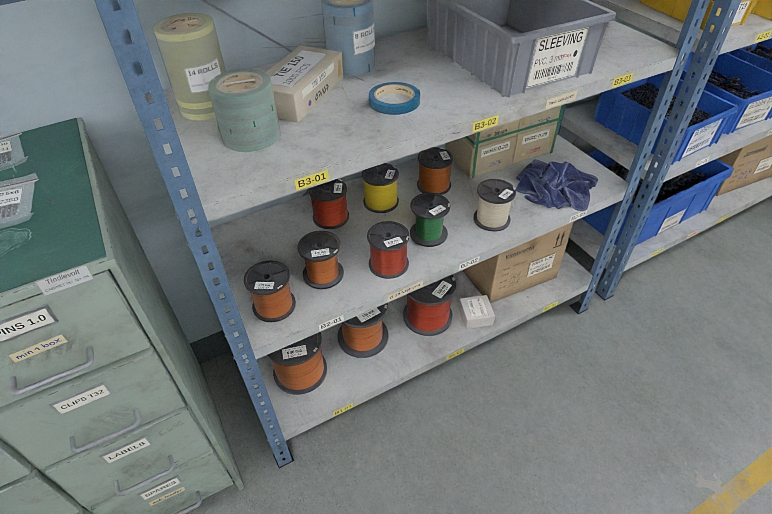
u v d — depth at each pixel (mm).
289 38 1189
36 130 1011
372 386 1491
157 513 1267
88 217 817
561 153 1609
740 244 2113
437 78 1114
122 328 851
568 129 1769
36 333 774
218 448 1250
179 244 1397
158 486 1189
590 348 1762
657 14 1374
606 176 1522
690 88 1320
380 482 1453
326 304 1190
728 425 1552
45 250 764
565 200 1408
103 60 1026
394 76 1123
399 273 1246
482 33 1038
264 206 1459
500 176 1528
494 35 1007
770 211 2260
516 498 1415
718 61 1856
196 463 1212
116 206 1094
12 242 778
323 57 1054
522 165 1566
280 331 1137
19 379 811
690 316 1852
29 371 811
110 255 759
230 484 1353
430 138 968
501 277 1627
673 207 1836
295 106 963
